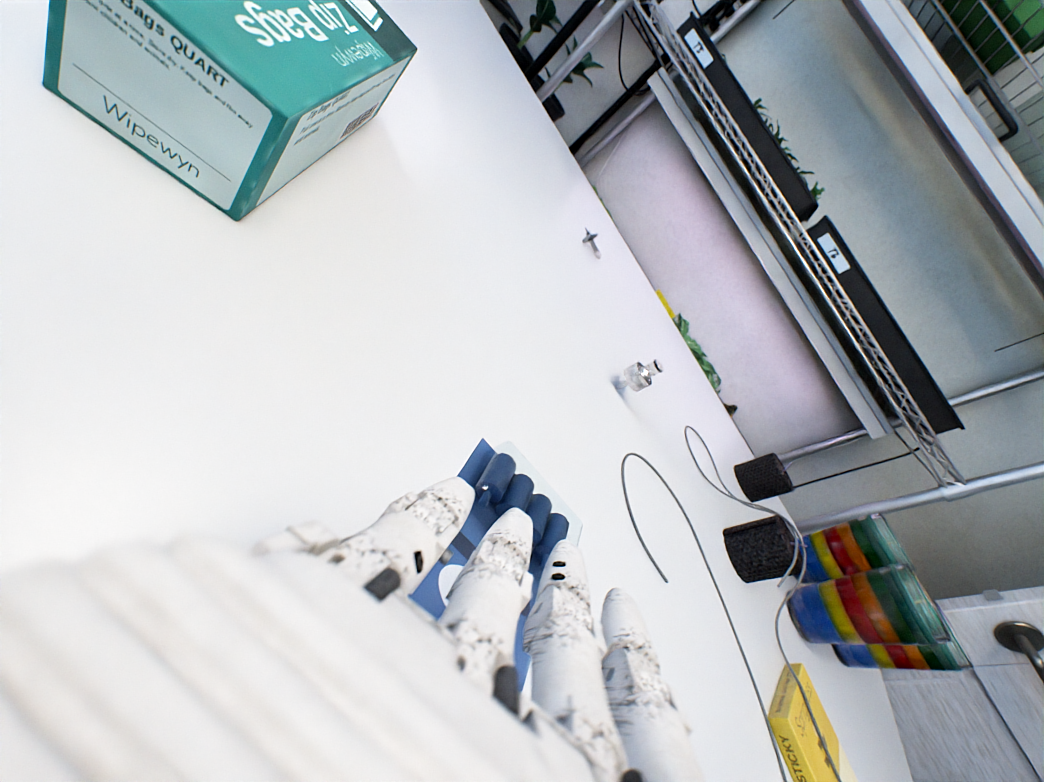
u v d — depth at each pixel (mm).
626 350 520
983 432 1060
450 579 185
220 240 181
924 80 826
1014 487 1052
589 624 92
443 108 444
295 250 209
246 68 152
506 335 322
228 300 171
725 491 552
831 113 1075
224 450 145
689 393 650
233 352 163
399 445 200
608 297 568
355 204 260
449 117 445
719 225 1261
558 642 77
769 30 1102
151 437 131
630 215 1388
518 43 1270
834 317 1145
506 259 385
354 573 51
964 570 1140
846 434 1182
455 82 514
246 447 150
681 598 333
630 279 713
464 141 445
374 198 278
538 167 613
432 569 181
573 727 54
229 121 159
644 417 458
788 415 1278
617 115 1340
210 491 136
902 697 826
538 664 74
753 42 1124
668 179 1305
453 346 267
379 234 264
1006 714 744
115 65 149
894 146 1029
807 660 484
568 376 368
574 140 1428
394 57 257
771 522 439
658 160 1308
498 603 71
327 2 225
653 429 462
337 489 168
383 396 207
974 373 1045
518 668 190
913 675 813
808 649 504
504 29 1216
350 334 210
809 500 1300
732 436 732
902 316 1092
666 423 503
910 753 840
